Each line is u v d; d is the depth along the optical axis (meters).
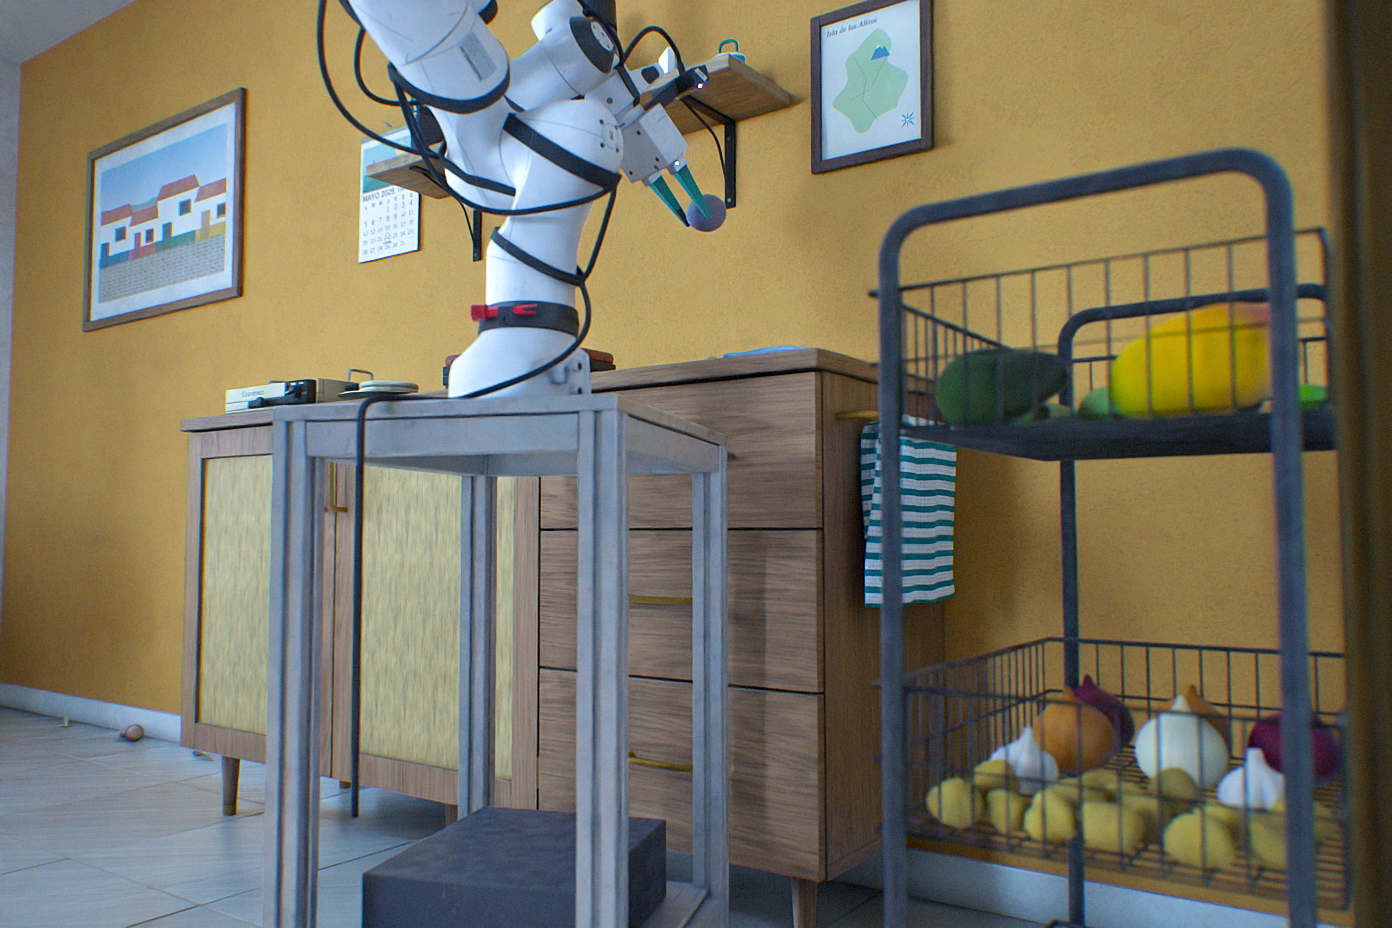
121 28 3.617
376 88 2.808
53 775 2.770
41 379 3.839
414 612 1.953
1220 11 1.631
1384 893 0.381
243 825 2.294
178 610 3.246
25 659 3.811
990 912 1.760
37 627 3.770
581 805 1.032
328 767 2.064
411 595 1.960
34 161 3.952
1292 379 0.644
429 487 1.945
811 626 1.469
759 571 1.522
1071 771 0.978
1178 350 0.720
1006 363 0.799
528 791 1.759
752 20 2.128
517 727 1.780
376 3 1.139
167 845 2.148
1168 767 0.909
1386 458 0.381
